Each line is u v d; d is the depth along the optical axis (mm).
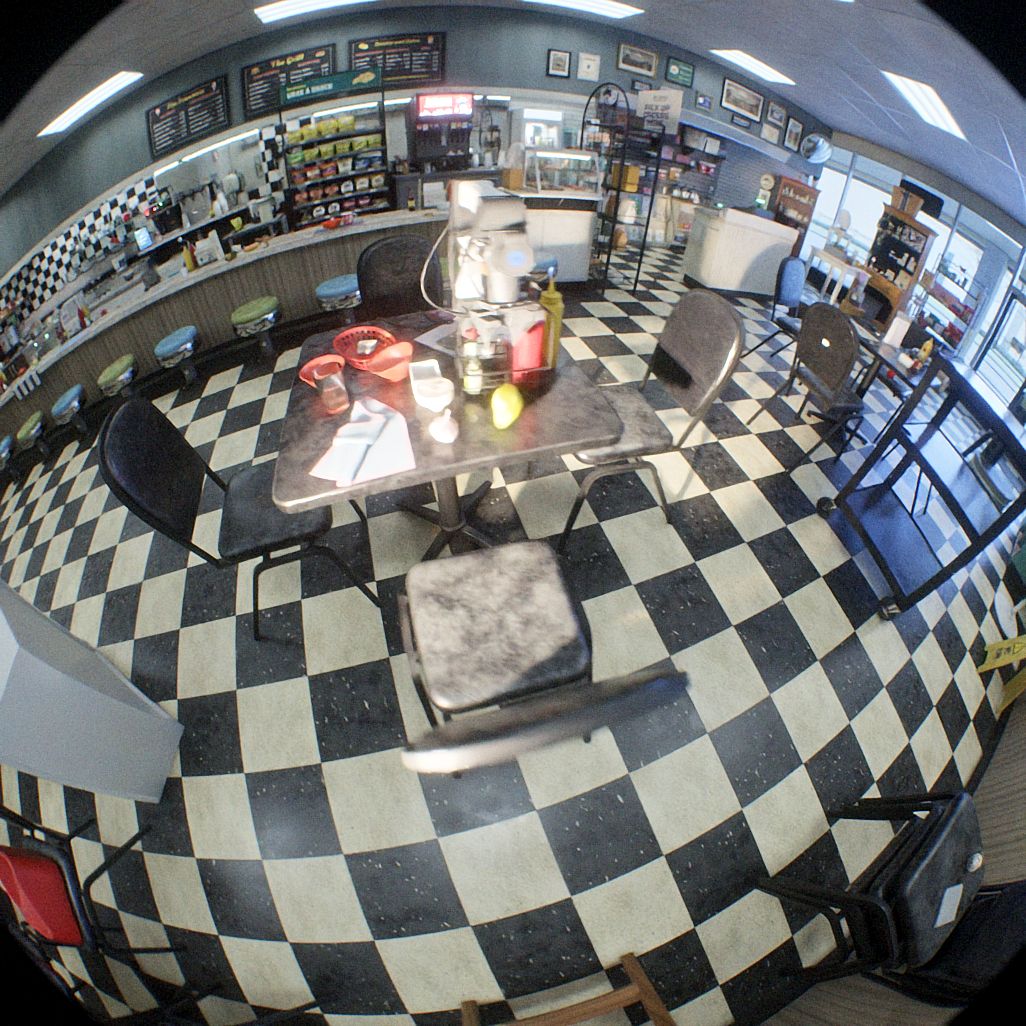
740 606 1397
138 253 2413
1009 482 2300
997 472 1874
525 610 873
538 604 883
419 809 950
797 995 382
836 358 1390
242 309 2071
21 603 621
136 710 758
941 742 938
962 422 2885
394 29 1600
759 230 2941
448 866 849
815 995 331
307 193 2756
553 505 1656
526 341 783
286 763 979
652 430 1272
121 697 787
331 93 1928
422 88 2331
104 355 1890
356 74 1845
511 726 338
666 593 1426
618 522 1618
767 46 1304
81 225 1615
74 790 634
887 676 1177
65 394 1654
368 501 1627
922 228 2368
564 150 2141
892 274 3325
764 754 1049
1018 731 650
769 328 3177
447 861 859
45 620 751
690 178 4073
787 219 4608
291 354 2416
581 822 948
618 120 2036
